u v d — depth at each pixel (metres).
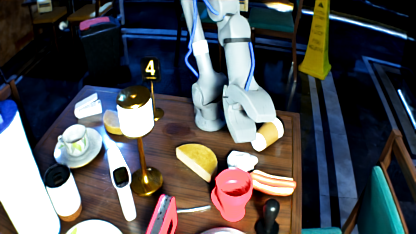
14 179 0.483
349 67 3.049
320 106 2.465
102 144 0.922
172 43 3.438
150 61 0.942
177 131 0.972
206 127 0.968
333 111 2.409
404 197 1.635
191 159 0.829
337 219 1.583
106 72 2.843
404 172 0.665
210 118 0.972
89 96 1.041
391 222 0.623
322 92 2.637
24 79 2.940
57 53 3.414
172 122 1.008
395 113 2.384
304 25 3.986
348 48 3.457
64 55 3.297
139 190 0.766
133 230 0.684
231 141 0.934
